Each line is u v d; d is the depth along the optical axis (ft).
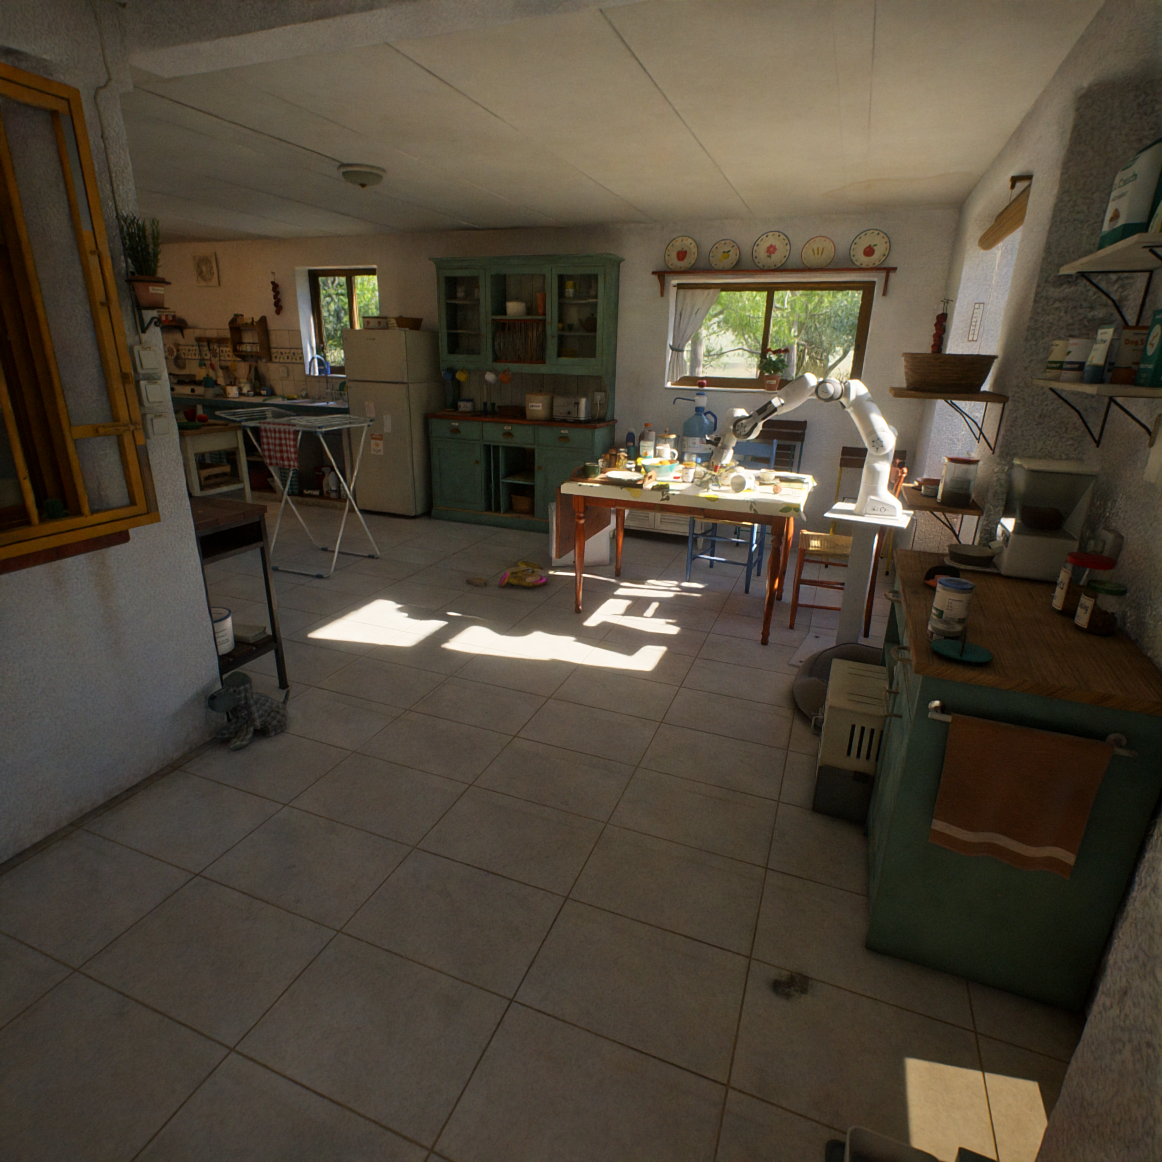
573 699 9.432
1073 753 4.354
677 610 12.760
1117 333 6.466
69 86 5.724
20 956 5.327
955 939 5.258
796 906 5.991
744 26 6.316
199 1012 4.919
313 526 17.962
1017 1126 4.316
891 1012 5.046
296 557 15.347
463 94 8.167
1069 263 5.969
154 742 7.570
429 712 9.009
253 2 5.546
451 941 5.556
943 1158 4.134
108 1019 4.853
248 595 12.989
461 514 18.671
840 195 12.921
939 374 7.325
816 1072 4.611
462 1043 4.745
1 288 6.027
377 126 9.471
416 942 5.539
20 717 6.241
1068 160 6.245
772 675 10.277
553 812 7.127
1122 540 5.648
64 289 6.086
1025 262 7.230
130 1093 4.381
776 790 7.575
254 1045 4.698
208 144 10.561
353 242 19.193
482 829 6.851
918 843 5.135
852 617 10.465
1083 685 4.421
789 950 5.548
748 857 6.559
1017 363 6.921
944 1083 4.561
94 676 6.836
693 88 7.830
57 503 6.352
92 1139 4.124
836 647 9.820
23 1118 4.226
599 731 8.659
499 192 13.347
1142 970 2.950
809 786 7.659
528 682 9.880
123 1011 4.913
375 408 18.138
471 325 18.524
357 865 6.339
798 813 7.206
